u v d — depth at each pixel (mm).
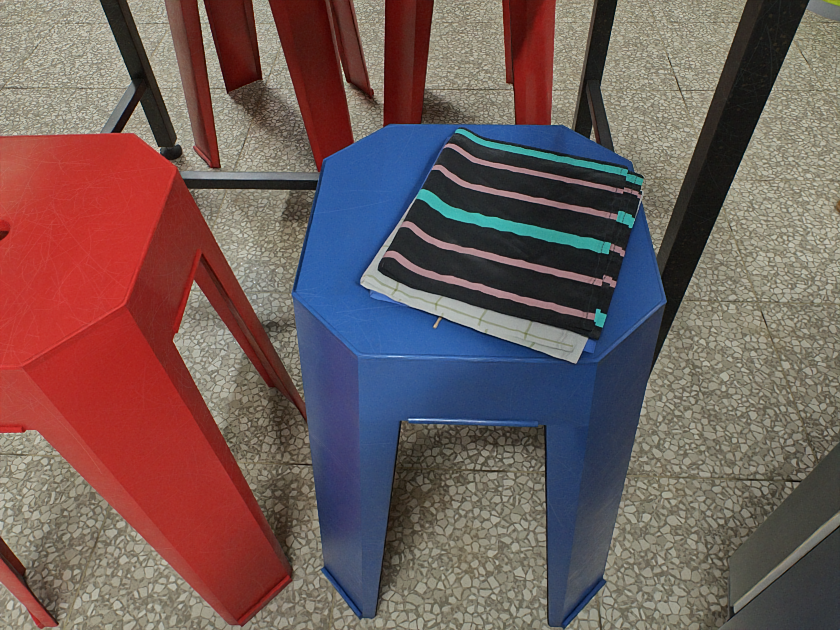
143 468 536
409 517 827
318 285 460
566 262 450
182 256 549
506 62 1424
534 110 1180
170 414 529
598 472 535
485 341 424
